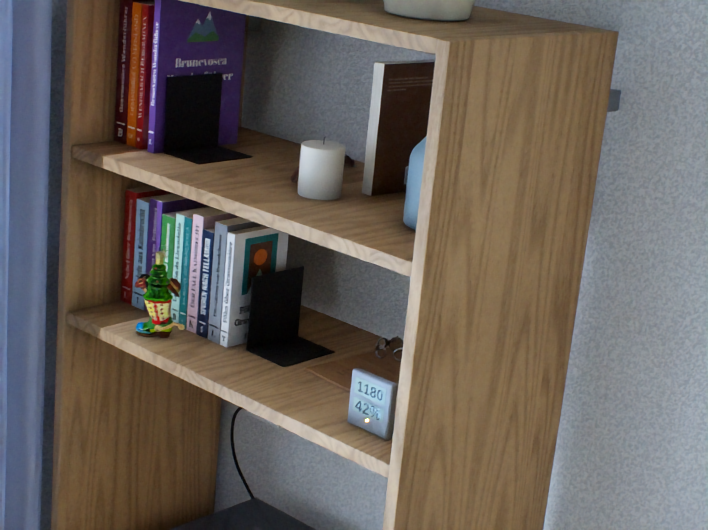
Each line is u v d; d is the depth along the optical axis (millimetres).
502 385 2020
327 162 2075
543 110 1901
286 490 2698
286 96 2522
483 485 2058
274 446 2702
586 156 2015
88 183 2348
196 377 2171
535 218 1961
